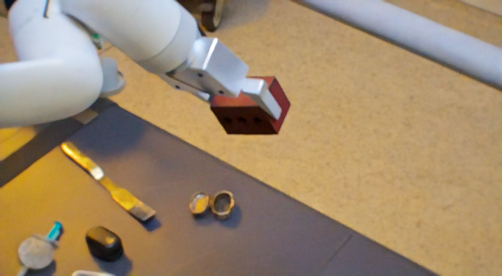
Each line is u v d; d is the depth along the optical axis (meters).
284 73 2.980
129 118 1.476
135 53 0.821
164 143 1.426
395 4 3.292
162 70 0.845
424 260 2.339
